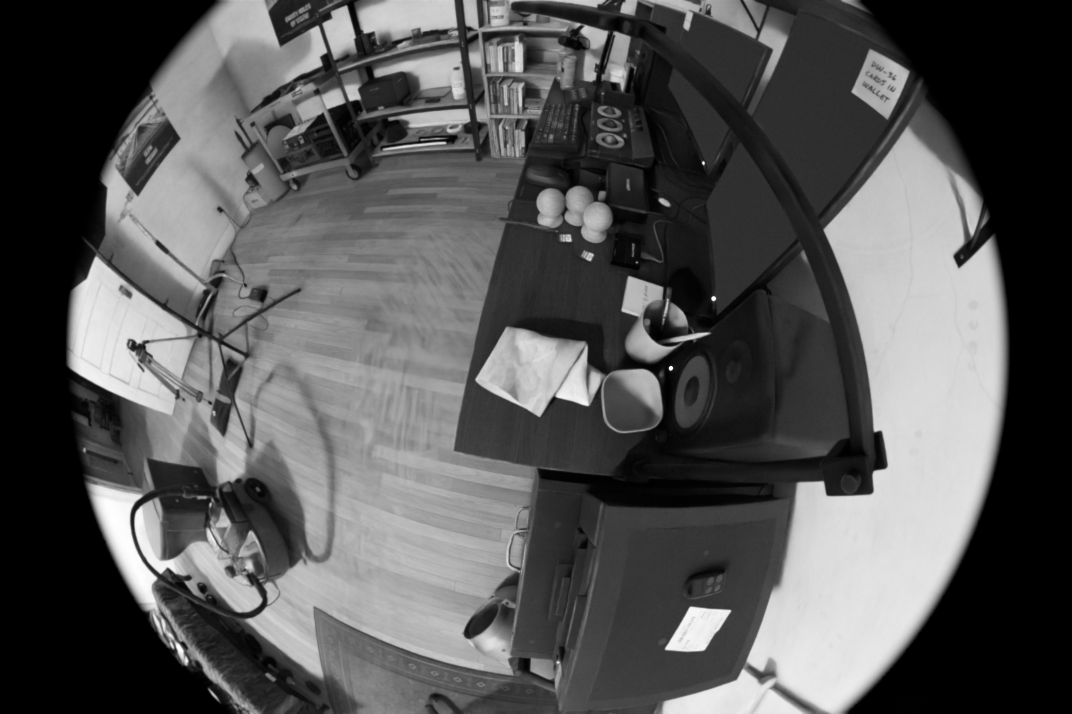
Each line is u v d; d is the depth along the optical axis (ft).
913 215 0.480
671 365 1.628
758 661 0.848
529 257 1.933
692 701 1.089
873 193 0.769
